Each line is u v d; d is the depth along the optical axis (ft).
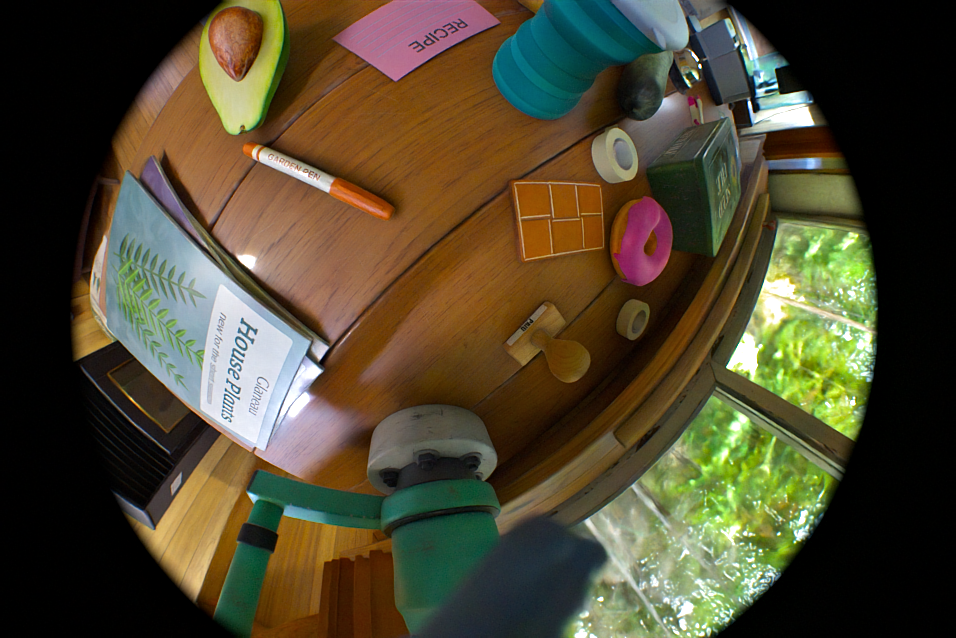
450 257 0.492
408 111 0.334
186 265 0.234
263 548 0.165
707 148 0.322
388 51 0.245
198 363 0.308
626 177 0.474
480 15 0.235
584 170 0.496
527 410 0.786
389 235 0.434
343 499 0.380
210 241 0.268
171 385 0.274
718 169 0.361
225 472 1.774
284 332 0.385
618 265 0.591
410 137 0.362
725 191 0.413
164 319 0.231
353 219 0.396
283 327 0.380
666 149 0.513
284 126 0.257
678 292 0.956
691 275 0.939
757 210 0.556
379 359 0.532
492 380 0.668
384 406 0.590
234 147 0.223
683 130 0.511
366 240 0.422
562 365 0.418
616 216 0.551
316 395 0.511
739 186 0.454
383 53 0.245
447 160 0.405
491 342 0.612
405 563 0.250
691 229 0.529
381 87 0.291
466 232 0.481
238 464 2.116
